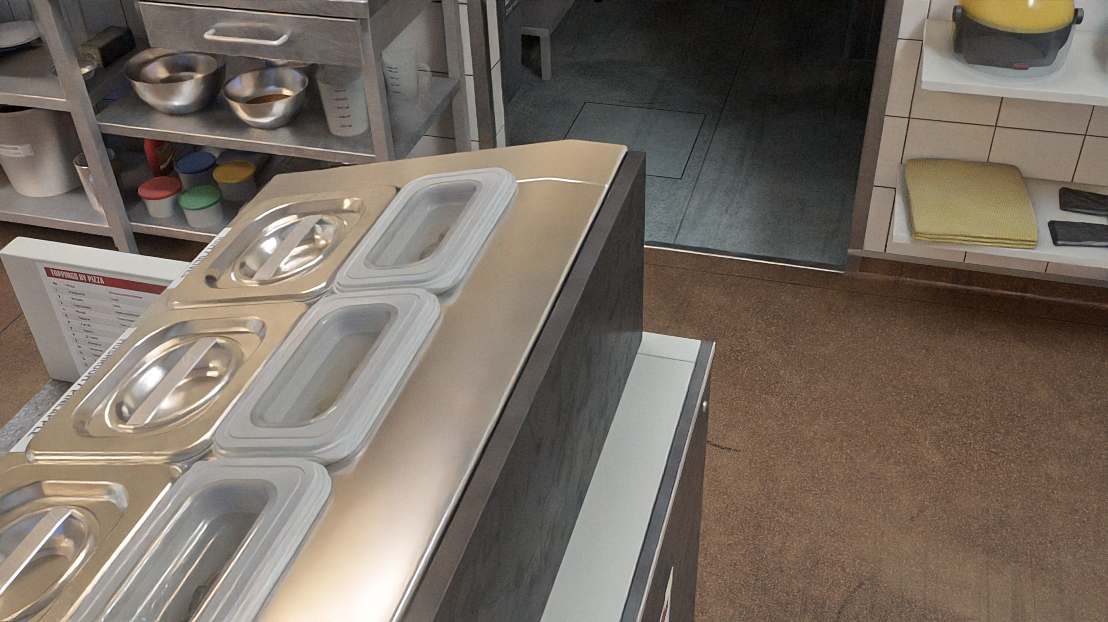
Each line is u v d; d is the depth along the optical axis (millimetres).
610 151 929
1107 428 2452
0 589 632
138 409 758
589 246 823
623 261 909
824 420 2504
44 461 734
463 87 2899
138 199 3153
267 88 2771
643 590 822
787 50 4128
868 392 2575
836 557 2186
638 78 3978
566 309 761
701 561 2189
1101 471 2348
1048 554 2173
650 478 914
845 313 2821
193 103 2724
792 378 2625
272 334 787
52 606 600
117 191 2847
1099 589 2102
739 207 3249
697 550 1224
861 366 2651
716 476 2375
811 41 4186
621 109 3785
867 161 2743
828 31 4256
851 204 3241
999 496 2301
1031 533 2218
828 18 4358
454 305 767
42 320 1279
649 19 4412
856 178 3360
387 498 617
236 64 2992
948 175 2591
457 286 789
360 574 574
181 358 821
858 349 2703
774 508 2295
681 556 1057
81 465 711
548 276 785
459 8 2816
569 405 789
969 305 2830
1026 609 2071
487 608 653
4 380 2721
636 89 3906
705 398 1059
